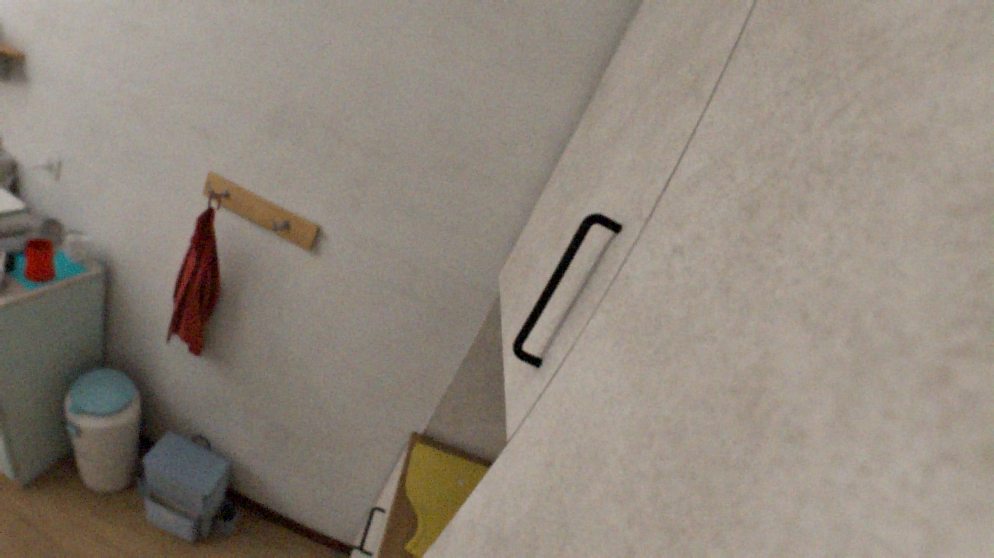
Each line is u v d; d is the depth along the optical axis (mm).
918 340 78
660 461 166
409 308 1005
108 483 952
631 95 515
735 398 142
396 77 847
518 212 931
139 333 1064
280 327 1033
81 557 754
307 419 1122
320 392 1090
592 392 265
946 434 61
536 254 656
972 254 69
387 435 1126
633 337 248
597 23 799
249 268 986
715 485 128
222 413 1136
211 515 1041
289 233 938
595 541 175
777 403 120
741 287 168
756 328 148
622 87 589
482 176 909
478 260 966
